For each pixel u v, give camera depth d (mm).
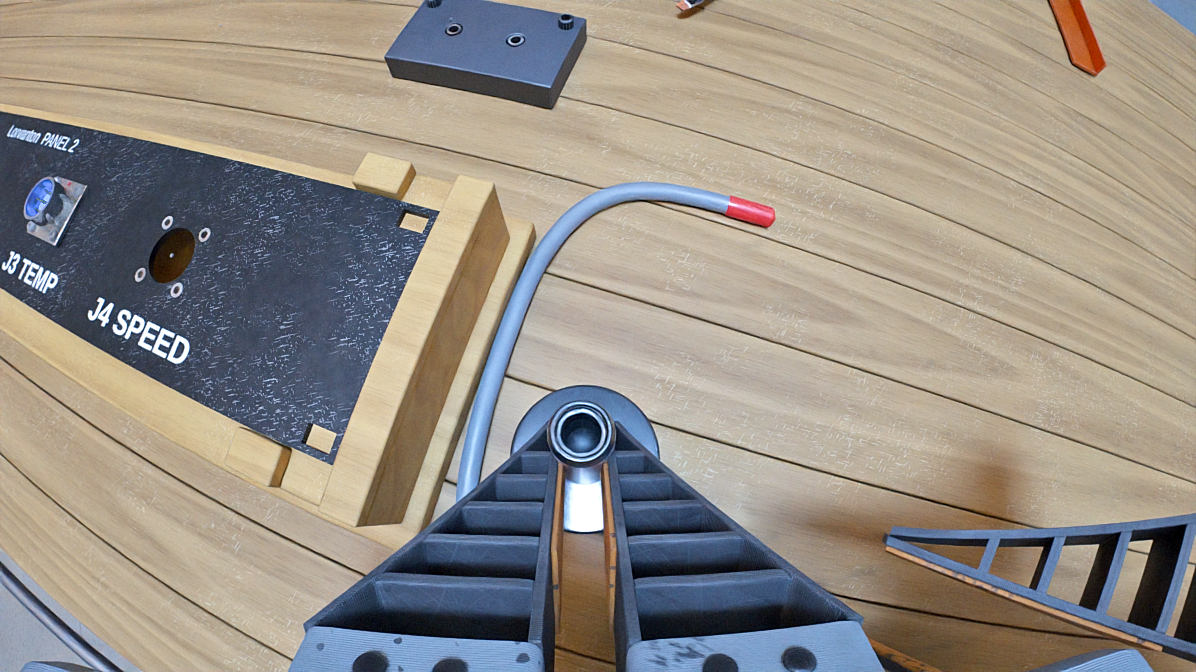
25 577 905
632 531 102
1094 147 263
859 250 230
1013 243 236
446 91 250
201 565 180
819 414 208
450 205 171
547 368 210
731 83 256
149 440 194
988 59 278
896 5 286
